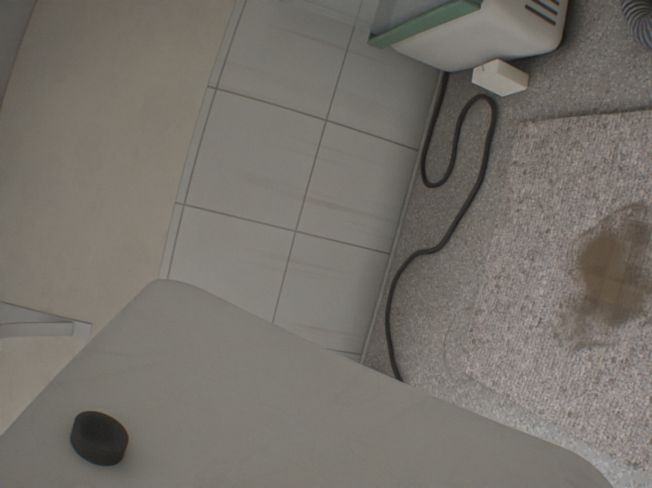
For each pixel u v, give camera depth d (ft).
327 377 0.213
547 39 1.466
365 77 2.225
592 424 1.136
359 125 2.259
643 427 0.993
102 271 2.002
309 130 2.186
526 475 0.209
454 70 2.054
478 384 1.640
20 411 1.946
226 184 2.106
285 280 2.274
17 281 1.865
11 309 1.860
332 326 2.393
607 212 1.245
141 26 1.863
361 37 2.182
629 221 1.169
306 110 2.164
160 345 0.165
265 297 2.256
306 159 2.206
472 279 1.803
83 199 1.920
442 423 0.224
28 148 1.788
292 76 2.113
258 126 2.106
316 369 0.215
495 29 1.467
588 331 1.228
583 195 1.338
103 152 1.916
